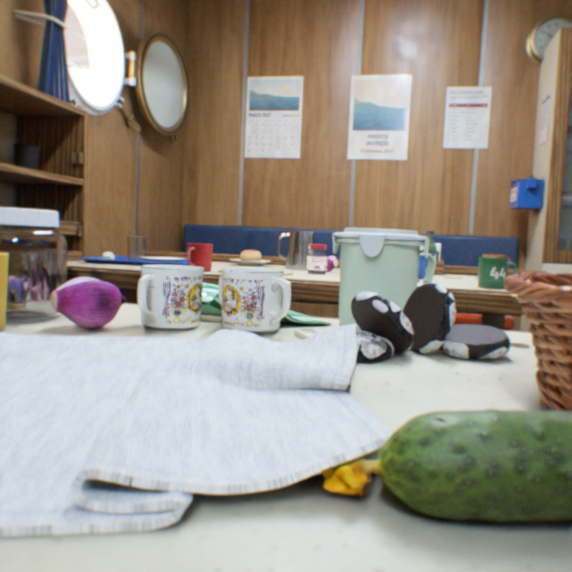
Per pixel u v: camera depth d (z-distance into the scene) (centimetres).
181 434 29.4
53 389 40.0
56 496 24.1
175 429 29.7
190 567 20.1
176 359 42.1
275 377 42.0
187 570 19.9
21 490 24.5
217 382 40.8
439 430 23.9
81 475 22.9
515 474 22.7
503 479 22.6
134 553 20.9
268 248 295.9
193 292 68.8
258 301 67.5
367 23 282.6
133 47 244.6
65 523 22.0
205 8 298.6
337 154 290.1
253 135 297.7
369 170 287.4
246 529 22.9
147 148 263.3
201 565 20.3
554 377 38.3
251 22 294.2
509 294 151.6
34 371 44.8
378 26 281.6
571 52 233.2
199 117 303.3
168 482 23.7
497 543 22.7
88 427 32.7
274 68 293.5
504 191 275.2
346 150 289.0
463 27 273.8
